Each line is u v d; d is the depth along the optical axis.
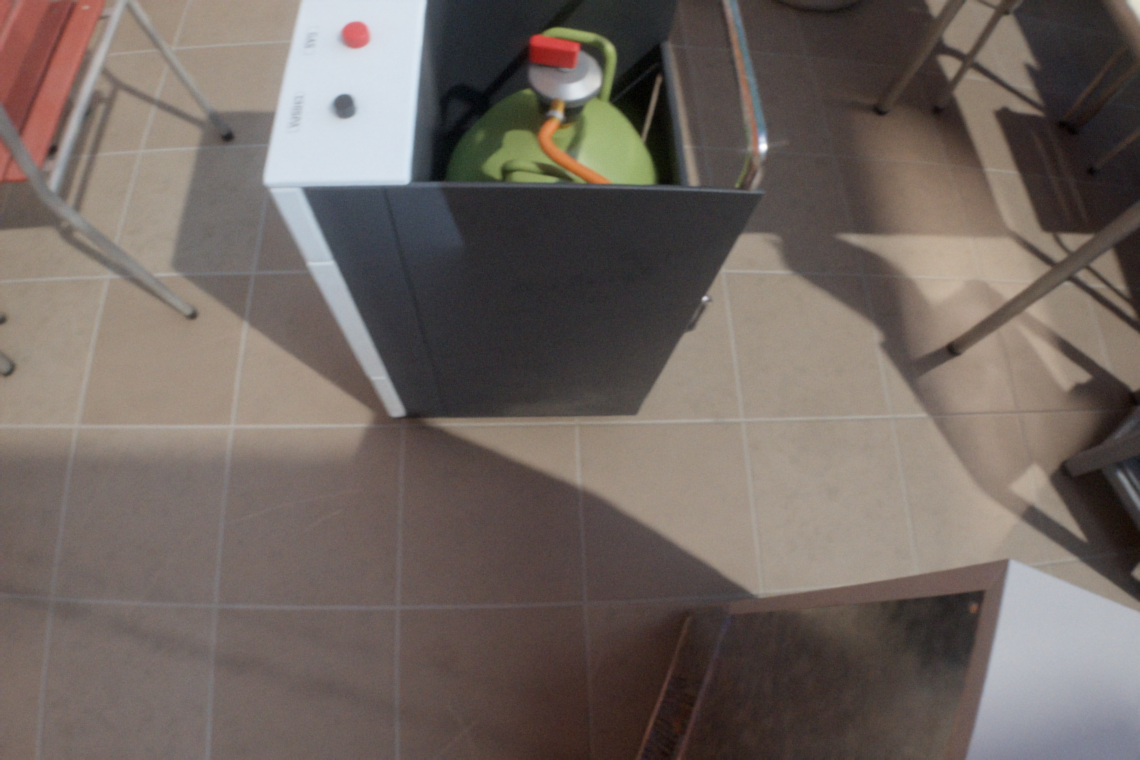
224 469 1.218
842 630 0.593
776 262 1.463
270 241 1.386
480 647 1.150
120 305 1.311
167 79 1.520
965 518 1.295
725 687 0.833
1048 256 1.546
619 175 0.825
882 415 1.358
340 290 0.740
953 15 1.321
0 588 1.100
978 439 1.357
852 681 0.534
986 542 1.281
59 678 1.060
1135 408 1.420
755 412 1.338
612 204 0.609
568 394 1.106
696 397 1.340
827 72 1.683
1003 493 1.320
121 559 1.143
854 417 1.352
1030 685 0.372
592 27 0.909
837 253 1.485
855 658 0.547
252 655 1.111
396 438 1.265
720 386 1.352
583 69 0.718
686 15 1.710
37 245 1.343
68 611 1.101
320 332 1.325
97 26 1.573
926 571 1.252
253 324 1.320
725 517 1.262
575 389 1.084
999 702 0.368
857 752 0.476
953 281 1.489
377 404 1.284
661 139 1.008
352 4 0.627
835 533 1.266
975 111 1.694
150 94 1.502
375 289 0.742
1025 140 1.679
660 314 0.832
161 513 1.179
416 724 1.097
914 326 1.438
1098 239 0.992
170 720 1.059
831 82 1.671
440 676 1.128
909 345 1.420
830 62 1.698
